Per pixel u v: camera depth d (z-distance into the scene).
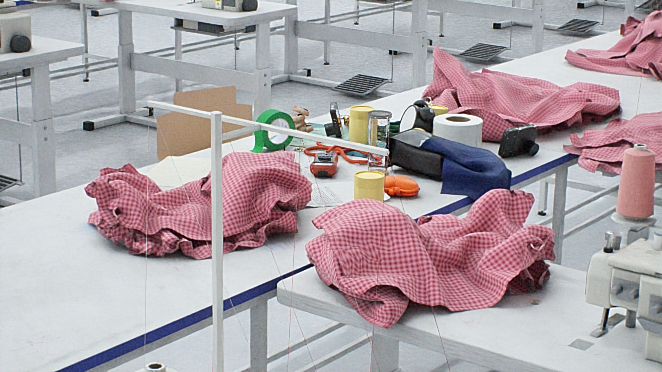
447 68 4.693
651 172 2.871
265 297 3.073
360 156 4.086
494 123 4.257
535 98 4.682
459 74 4.636
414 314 2.863
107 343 2.684
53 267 3.103
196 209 3.324
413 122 4.162
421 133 3.971
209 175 3.570
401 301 2.839
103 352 2.649
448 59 4.748
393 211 3.008
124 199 3.214
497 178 3.749
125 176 3.448
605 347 2.708
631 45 5.519
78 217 3.467
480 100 4.550
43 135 5.783
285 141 4.154
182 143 6.492
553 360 2.641
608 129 4.413
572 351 2.685
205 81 7.223
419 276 2.921
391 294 2.831
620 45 5.718
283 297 3.002
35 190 5.841
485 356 2.694
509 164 4.038
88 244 3.264
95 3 7.095
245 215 3.292
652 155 2.864
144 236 3.209
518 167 4.008
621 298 2.676
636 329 2.802
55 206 3.555
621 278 2.667
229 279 3.048
